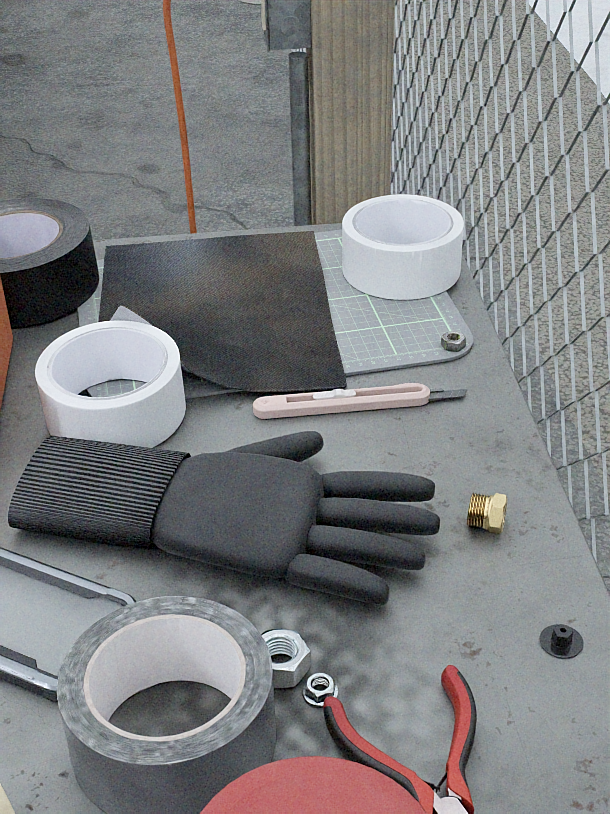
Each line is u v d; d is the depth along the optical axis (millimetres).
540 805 579
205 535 703
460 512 753
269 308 949
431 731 617
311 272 989
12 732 623
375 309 946
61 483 739
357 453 804
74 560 727
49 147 3391
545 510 753
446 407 844
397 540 702
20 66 3920
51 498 733
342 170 1378
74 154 3349
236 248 1029
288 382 865
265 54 3956
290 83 1326
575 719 621
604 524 2055
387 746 610
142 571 717
